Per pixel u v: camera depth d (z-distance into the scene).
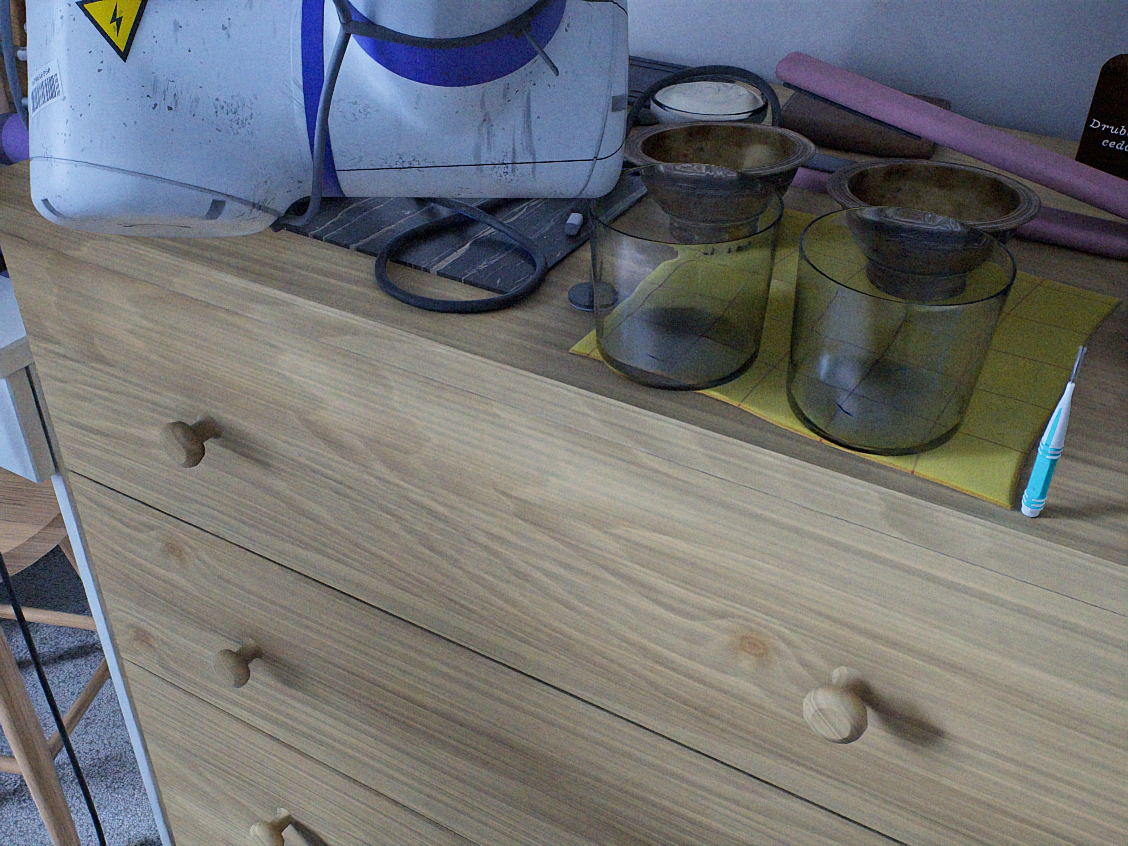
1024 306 0.617
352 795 0.886
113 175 0.439
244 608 0.826
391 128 0.450
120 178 0.439
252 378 0.685
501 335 0.585
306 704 0.851
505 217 0.693
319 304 0.608
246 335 0.667
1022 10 0.821
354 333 0.601
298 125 0.449
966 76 0.863
